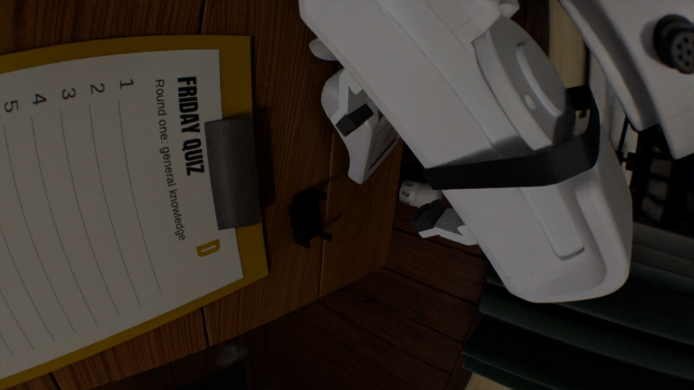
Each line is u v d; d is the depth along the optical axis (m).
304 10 0.127
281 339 1.060
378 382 0.754
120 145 0.165
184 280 0.221
